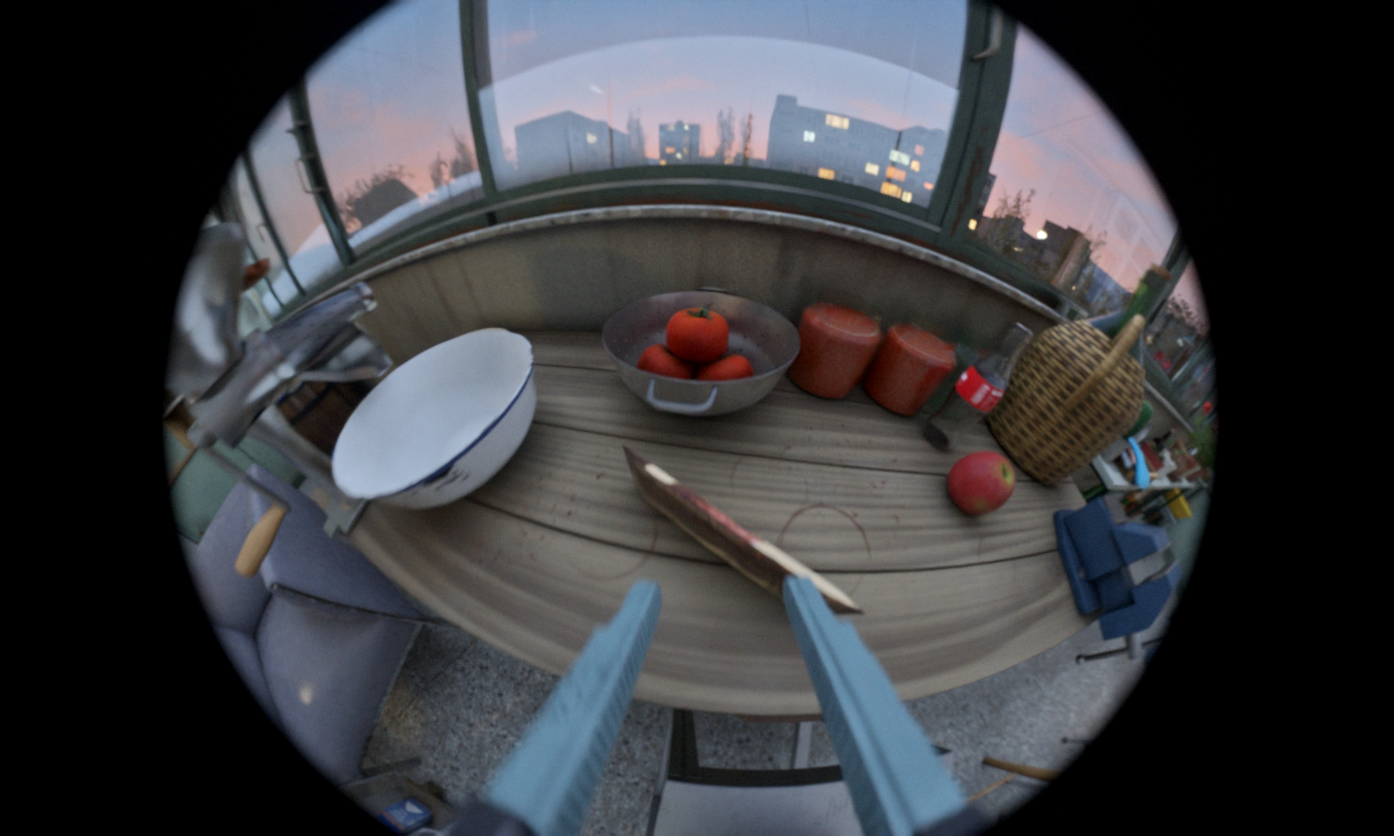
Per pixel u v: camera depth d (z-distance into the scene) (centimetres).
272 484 24.6
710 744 43.1
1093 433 12.5
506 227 27.4
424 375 23.3
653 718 48.9
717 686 11.9
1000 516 18.3
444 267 35.5
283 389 9.1
